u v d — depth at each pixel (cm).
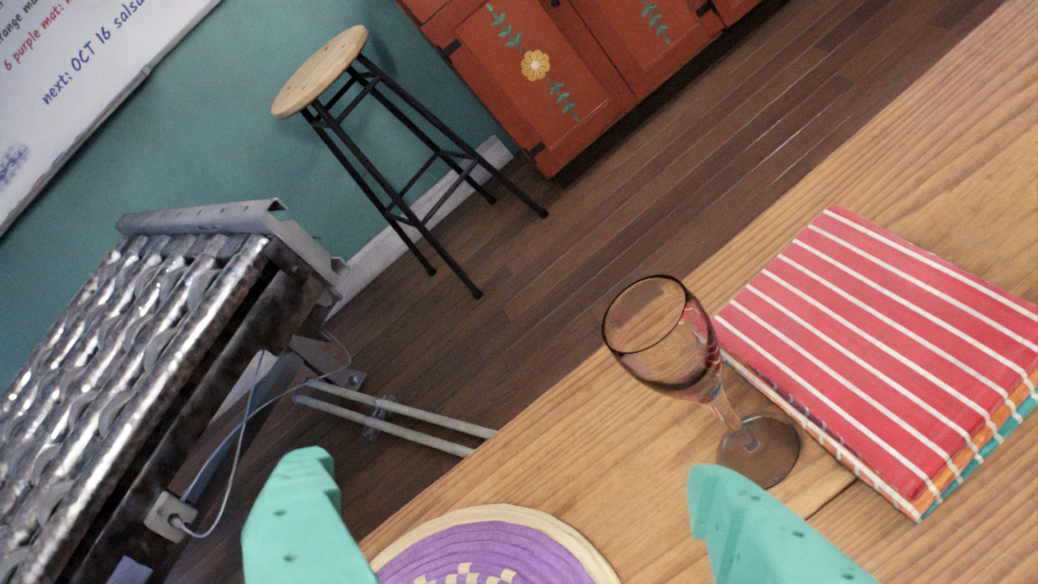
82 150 214.7
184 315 130.8
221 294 120.9
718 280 51.8
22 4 188.6
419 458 184.3
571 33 193.2
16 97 199.9
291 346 210.6
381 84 232.9
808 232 46.1
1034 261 37.2
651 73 205.2
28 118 203.9
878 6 184.5
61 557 103.0
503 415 175.4
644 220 189.3
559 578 43.5
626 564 41.9
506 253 219.8
